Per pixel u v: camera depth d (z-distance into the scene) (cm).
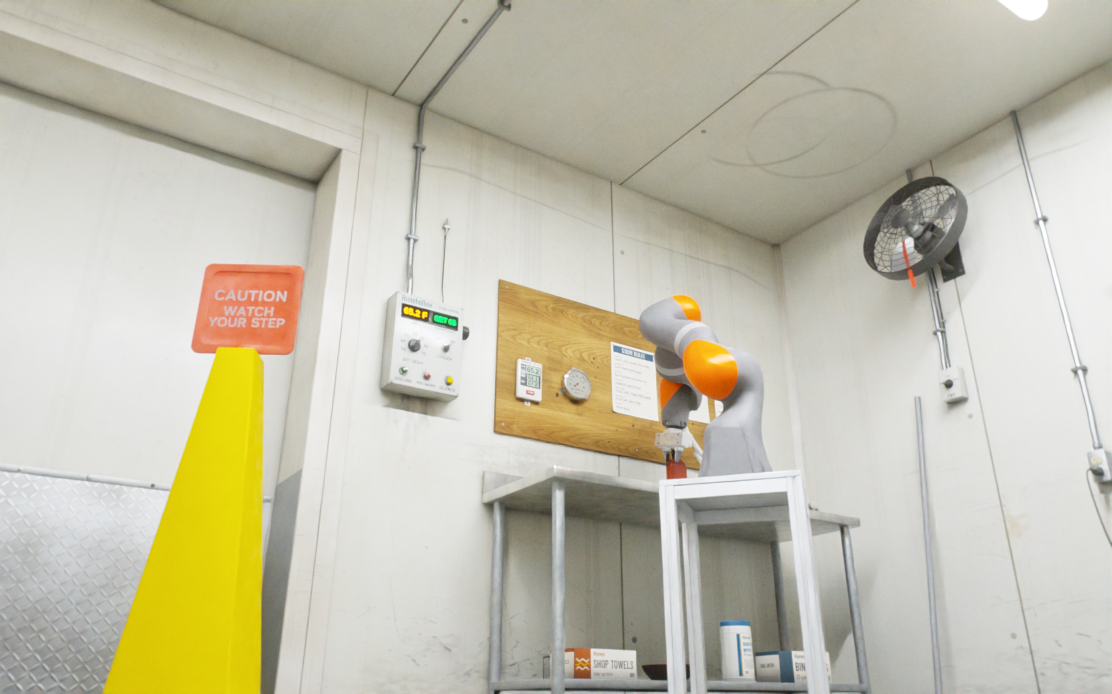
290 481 267.9
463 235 325.7
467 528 285.6
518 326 324.3
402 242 309.0
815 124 345.6
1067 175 314.9
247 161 315.3
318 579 252.1
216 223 300.6
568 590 299.6
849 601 318.9
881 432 358.2
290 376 297.2
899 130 349.2
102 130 288.9
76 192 277.3
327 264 289.1
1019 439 308.2
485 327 317.1
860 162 369.7
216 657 175.7
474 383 306.2
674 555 225.7
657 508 298.0
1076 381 295.9
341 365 278.9
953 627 313.3
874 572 346.2
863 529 355.1
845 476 368.6
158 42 281.3
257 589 198.5
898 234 373.4
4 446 243.0
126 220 283.4
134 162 291.4
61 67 268.3
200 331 215.9
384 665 255.2
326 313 282.1
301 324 300.5
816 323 401.8
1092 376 291.8
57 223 270.9
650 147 359.7
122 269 277.4
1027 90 326.6
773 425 389.6
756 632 342.3
